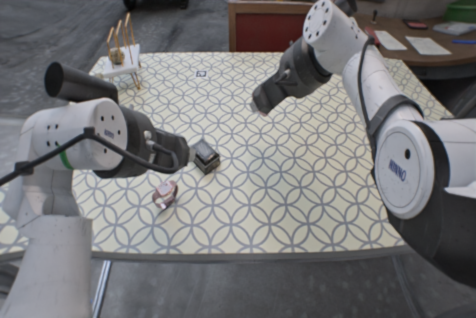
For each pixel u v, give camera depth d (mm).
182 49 3014
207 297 1245
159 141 413
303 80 471
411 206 213
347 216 584
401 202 226
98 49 3095
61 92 262
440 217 190
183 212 587
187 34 3305
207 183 643
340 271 1330
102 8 4272
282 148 728
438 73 1286
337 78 985
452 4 1570
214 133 767
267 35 1227
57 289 240
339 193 626
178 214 584
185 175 659
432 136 204
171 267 1339
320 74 459
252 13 1168
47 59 2963
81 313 254
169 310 1200
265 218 579
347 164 690
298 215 585
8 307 237
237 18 1179
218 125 792
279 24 1198
